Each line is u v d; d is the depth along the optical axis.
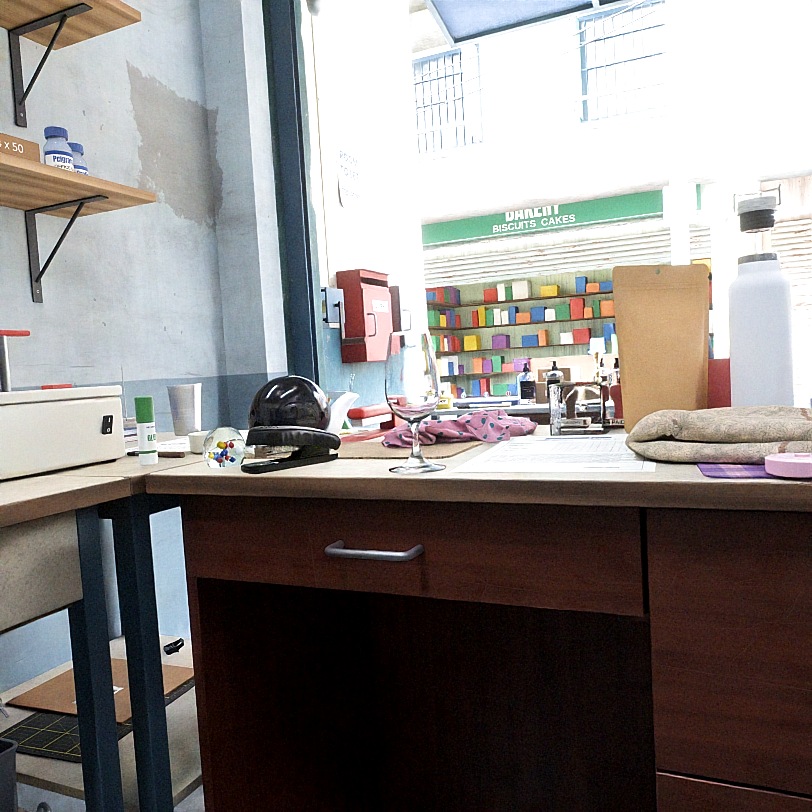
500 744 1.296
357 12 2.868
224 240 2.004
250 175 1.950
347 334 2.647
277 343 2.028
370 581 0.813
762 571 0.643
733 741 0.665
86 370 1.593
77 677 0.875
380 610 1.377
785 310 0.886
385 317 2.774
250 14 1.956
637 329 1.004
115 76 1.694
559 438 0.996
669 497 0.643
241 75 1.936
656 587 0.683
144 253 1.762
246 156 1.951
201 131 1.969
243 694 1.029
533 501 0.696
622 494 0.660
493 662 1.288
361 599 1.362
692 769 0.682
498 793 1.305
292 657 1.145
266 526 0.868
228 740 0.996
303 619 1.177
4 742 0.911
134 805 0.977
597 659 1.209
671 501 0.643
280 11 2.022
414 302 2.985
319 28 2.591
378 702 1.396
